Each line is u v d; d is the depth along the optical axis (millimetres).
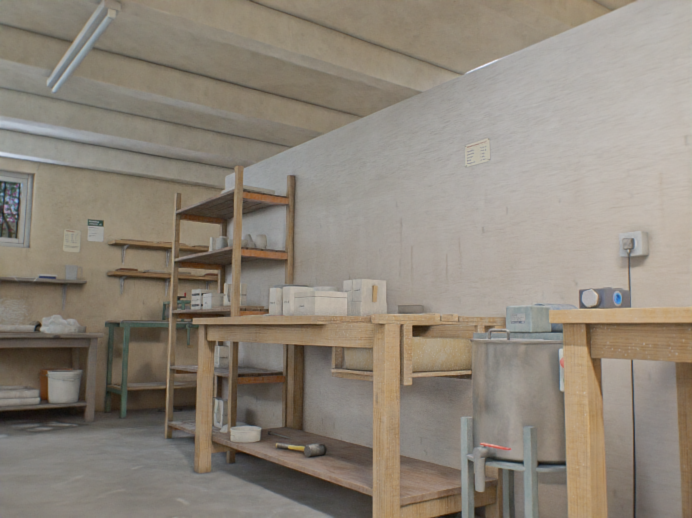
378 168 3479
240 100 4523
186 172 6575
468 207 2918
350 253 3629
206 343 3566
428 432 3017
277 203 4111
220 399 4376
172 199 6617
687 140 2134
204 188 6842
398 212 3315
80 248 6031
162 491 3088
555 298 2506
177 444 4339
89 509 2769
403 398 3177
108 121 5048
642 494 2167
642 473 2172
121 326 5608
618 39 2368
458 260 2944
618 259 2303
